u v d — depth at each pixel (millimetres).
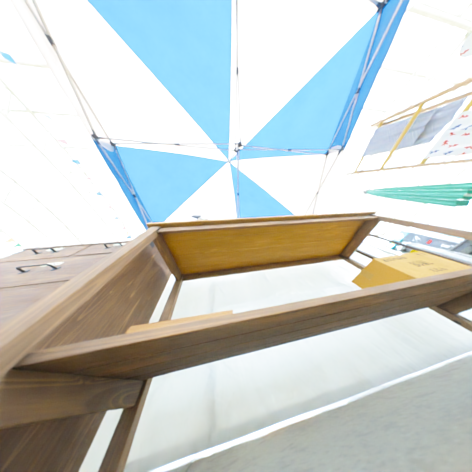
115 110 1269
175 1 993
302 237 836
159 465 326
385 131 1077
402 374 478
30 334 169
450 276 310
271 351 551
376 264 526
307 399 422
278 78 1427
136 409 327
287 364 507
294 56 1312
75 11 947
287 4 1075
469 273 320
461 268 458
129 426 304
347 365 501
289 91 1551
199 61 1246
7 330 163
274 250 865
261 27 1144
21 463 207
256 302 785
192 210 2162
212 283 951
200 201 2168
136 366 263
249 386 453
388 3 1110
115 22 1036
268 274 1025
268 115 1740
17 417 157
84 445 290
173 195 1967
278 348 558
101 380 260
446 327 631
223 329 220
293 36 1208
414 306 479
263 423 382
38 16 862
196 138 1774
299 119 1687
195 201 2161
